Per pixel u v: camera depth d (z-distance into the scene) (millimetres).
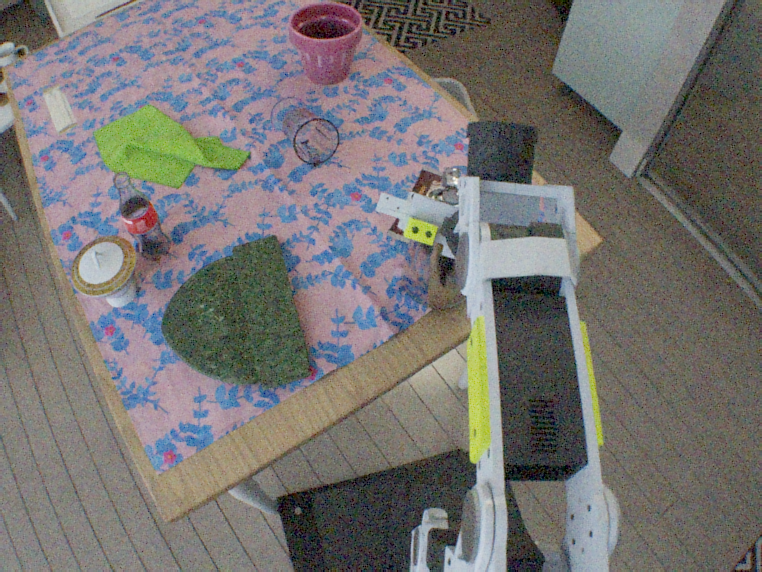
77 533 1268
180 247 823
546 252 337
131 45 1099
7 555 1213
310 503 1335
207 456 666
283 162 913
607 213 1850
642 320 1637
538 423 290
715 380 1532
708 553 1261
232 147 930
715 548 1266
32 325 1575
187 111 979
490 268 340
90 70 1057
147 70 1048
